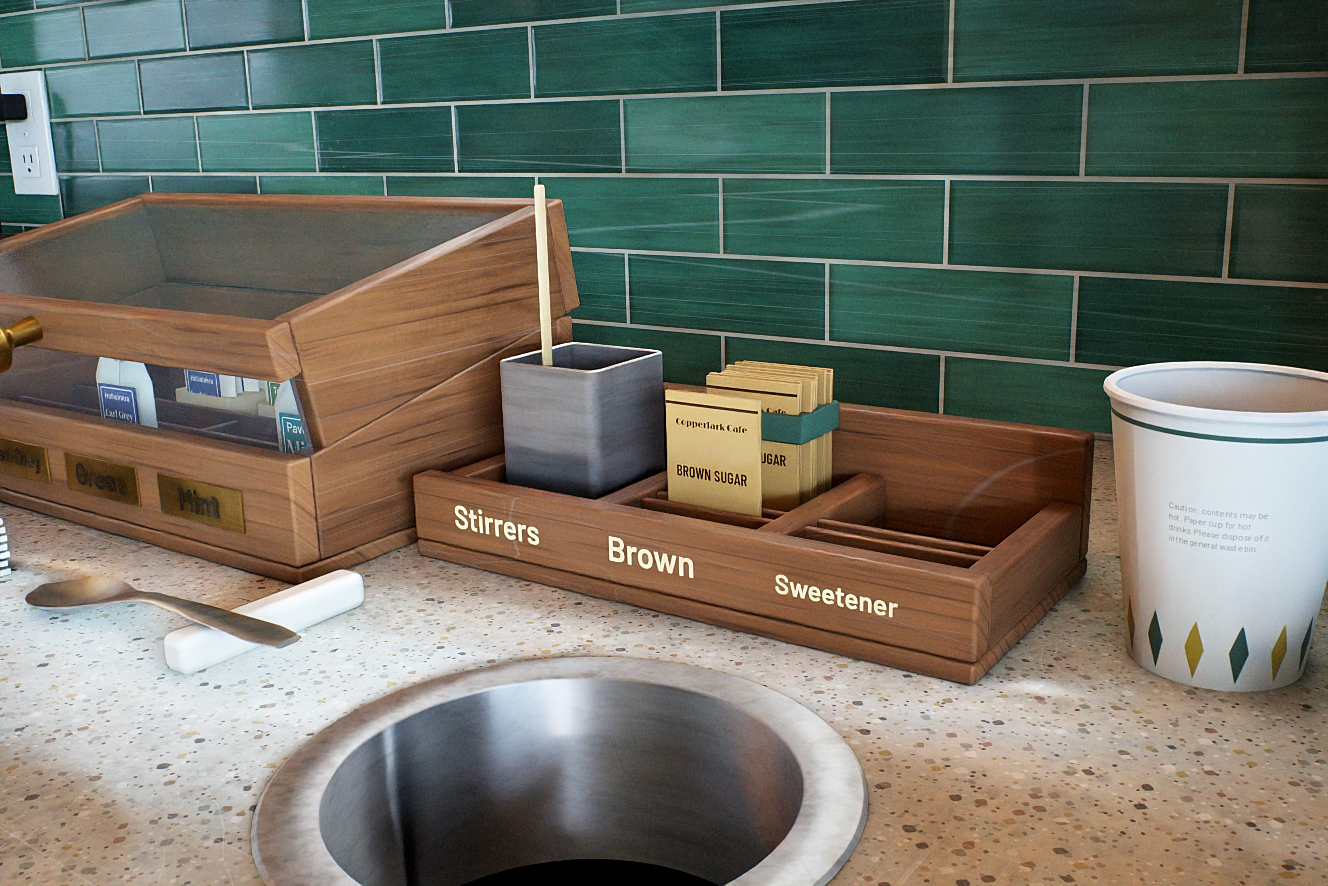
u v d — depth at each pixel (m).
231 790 0.353
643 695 0.414
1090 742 0.367
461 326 0.563
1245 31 0.612
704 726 0.405
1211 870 0.303
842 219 0.756
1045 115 0.675
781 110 0.763
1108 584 0.486
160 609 0.487
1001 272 0.708
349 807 0.371
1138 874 0.303
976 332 0.724
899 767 0.356
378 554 0.538
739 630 0.451
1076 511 0.474
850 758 0.359
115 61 1.125
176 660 0.425
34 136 1.214
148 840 0.329
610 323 0.872
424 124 0.930
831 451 0.529
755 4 0.758
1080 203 0.675
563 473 0.527
